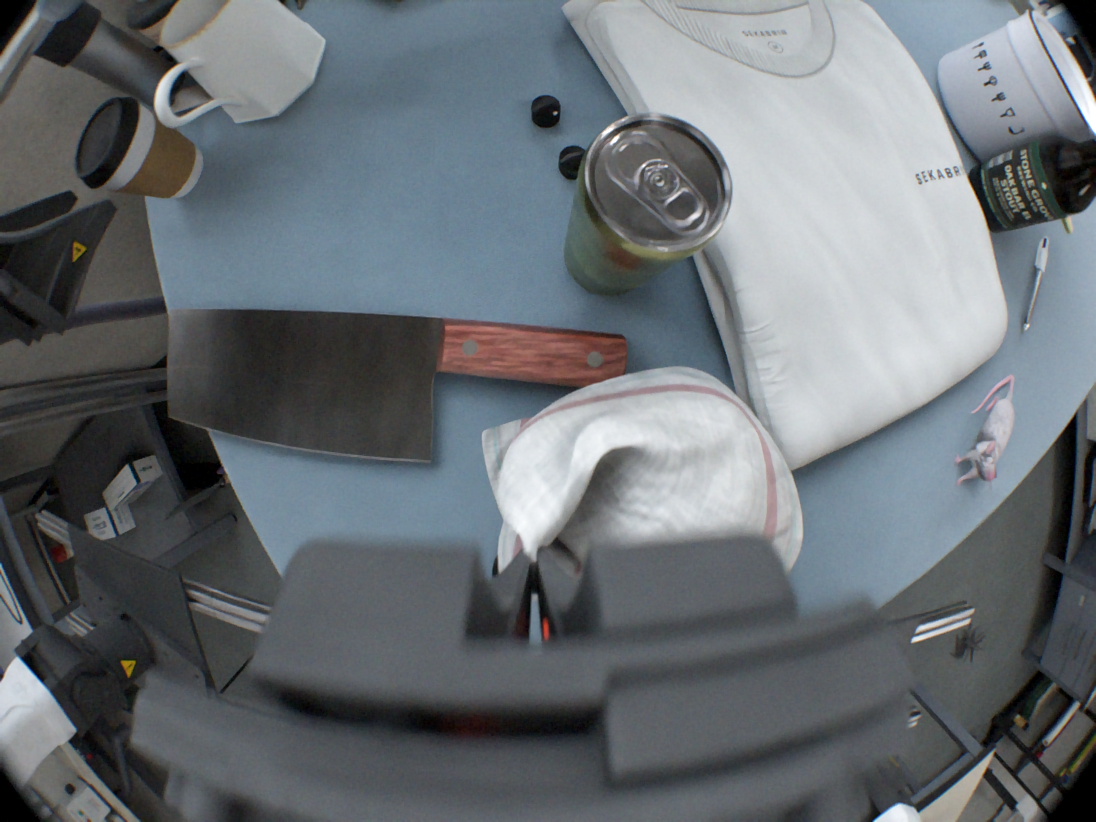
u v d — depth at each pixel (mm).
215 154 256
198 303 271
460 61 250
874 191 239
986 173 220
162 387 1112
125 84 187
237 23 157
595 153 137
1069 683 804
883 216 241
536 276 269
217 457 1193
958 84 205
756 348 235
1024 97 139
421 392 267
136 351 910
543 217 265
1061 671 920
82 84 200
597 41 225
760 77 231
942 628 285
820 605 299
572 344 253
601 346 254
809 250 243
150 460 964
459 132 257
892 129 229
